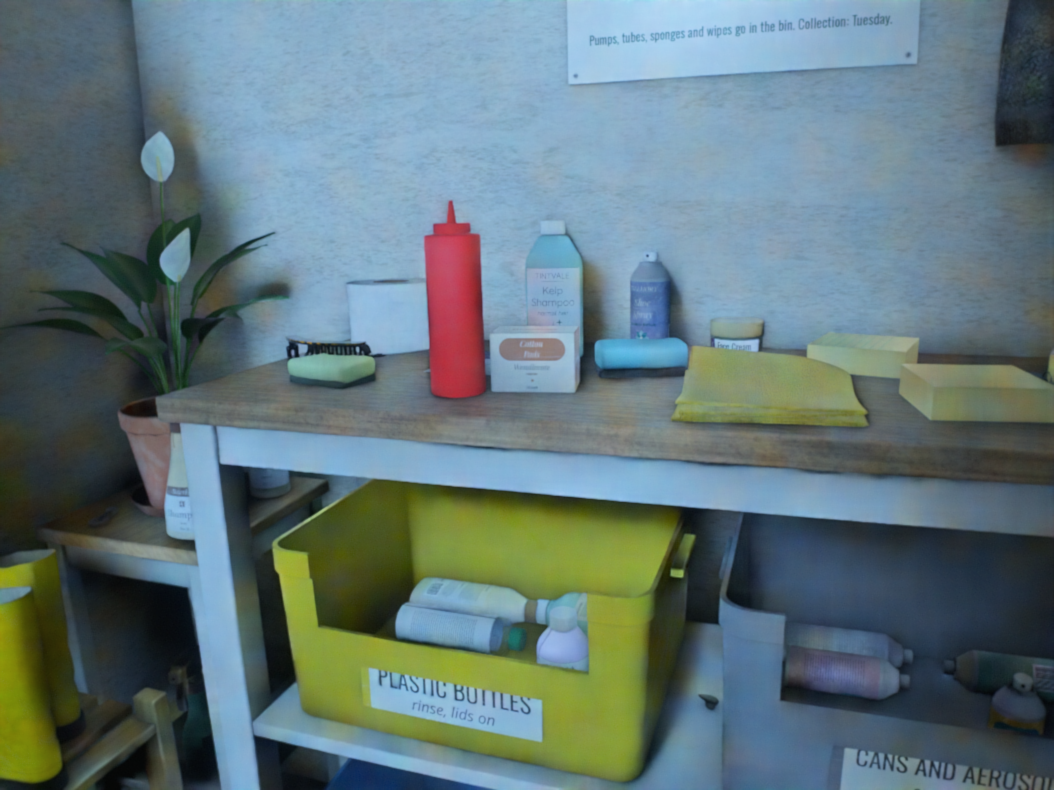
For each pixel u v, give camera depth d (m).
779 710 0.721
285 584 0.871
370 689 0.865
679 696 0.937
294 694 0.957
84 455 1.172
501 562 1.151
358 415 0.744
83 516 1.089
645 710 0.785
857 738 0.702
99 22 1.150
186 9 1.179
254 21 1.148
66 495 1.143
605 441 0.673
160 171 1.072
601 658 0.761
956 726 0.670
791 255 0.987
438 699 0.838
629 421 0.678
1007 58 0.793
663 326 0.942
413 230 1.141
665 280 0.932
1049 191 0.882
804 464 0.624
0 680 0.765
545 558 1.126
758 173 0.979
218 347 1.295
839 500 0.641
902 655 0.936
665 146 1.006
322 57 1.126
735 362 0.764
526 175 1.071
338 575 0.996
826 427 0.644
